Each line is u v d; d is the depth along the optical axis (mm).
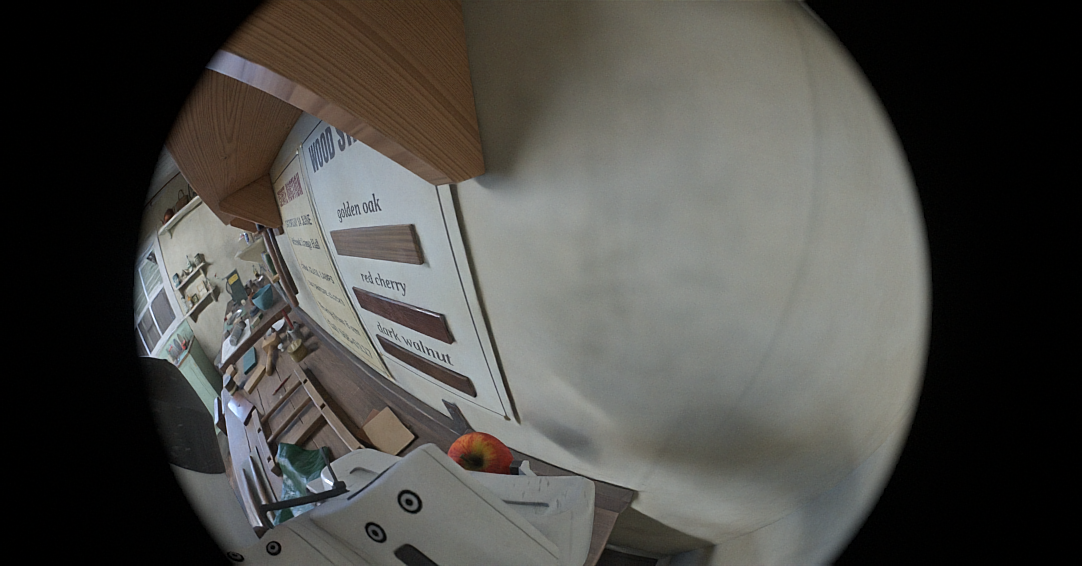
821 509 105
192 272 959
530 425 300
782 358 112
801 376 107
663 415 188
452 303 226
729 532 290
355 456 159
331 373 668
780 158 68
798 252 83
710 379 148
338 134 181
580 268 154
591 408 224
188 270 944
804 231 76
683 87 76
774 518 202
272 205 410
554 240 152
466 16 88
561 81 99
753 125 68
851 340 74
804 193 68
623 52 78
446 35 85
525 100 112
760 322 112
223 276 1488
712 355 139
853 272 62
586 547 102
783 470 149
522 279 180
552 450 318
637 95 88
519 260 172
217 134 72
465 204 167
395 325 320
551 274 166
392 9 53
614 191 120
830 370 91
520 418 301
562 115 109
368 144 90
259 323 979
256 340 941
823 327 87
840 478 97
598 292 157
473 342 244
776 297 101
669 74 75
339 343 647
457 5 79
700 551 420
